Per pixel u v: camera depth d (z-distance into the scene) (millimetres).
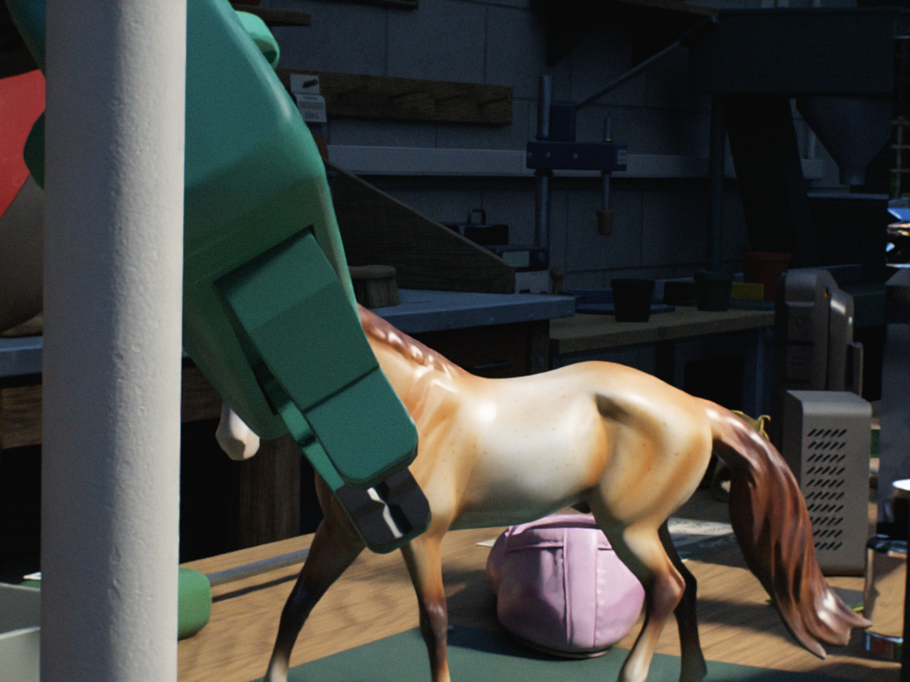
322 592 774
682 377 6443
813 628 795
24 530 4028
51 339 290
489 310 3844
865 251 6609
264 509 3407
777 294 1280
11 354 2802
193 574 955
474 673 890
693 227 6449
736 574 1135
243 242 443
